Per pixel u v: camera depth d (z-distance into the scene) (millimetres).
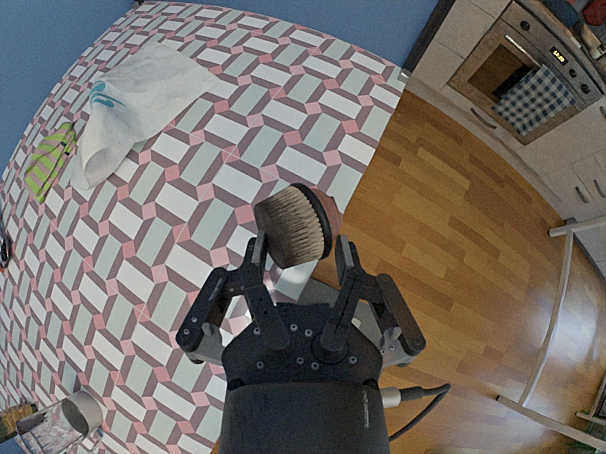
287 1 318
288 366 104
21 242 247
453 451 888
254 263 160
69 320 240
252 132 313
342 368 104
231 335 265
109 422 215
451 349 1011
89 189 279
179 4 369
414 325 124
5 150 247
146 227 279
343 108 331
